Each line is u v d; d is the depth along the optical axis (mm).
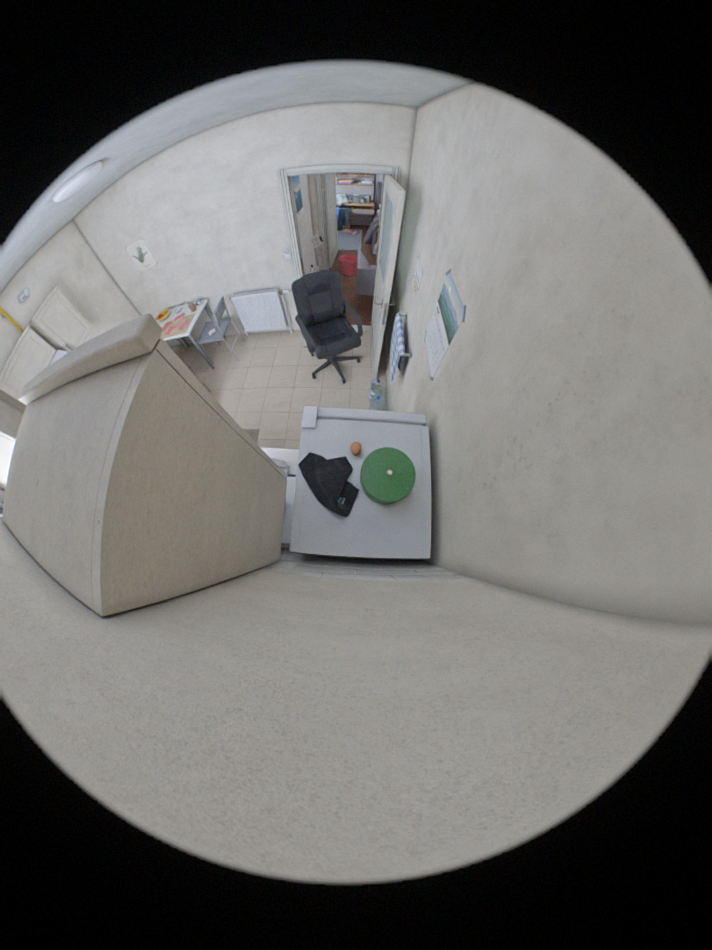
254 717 89
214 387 2689
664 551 91
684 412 67
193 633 179
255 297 2213
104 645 94
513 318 398
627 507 163
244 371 2734
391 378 1733
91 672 59
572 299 213
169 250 1400
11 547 106
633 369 137
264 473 629
